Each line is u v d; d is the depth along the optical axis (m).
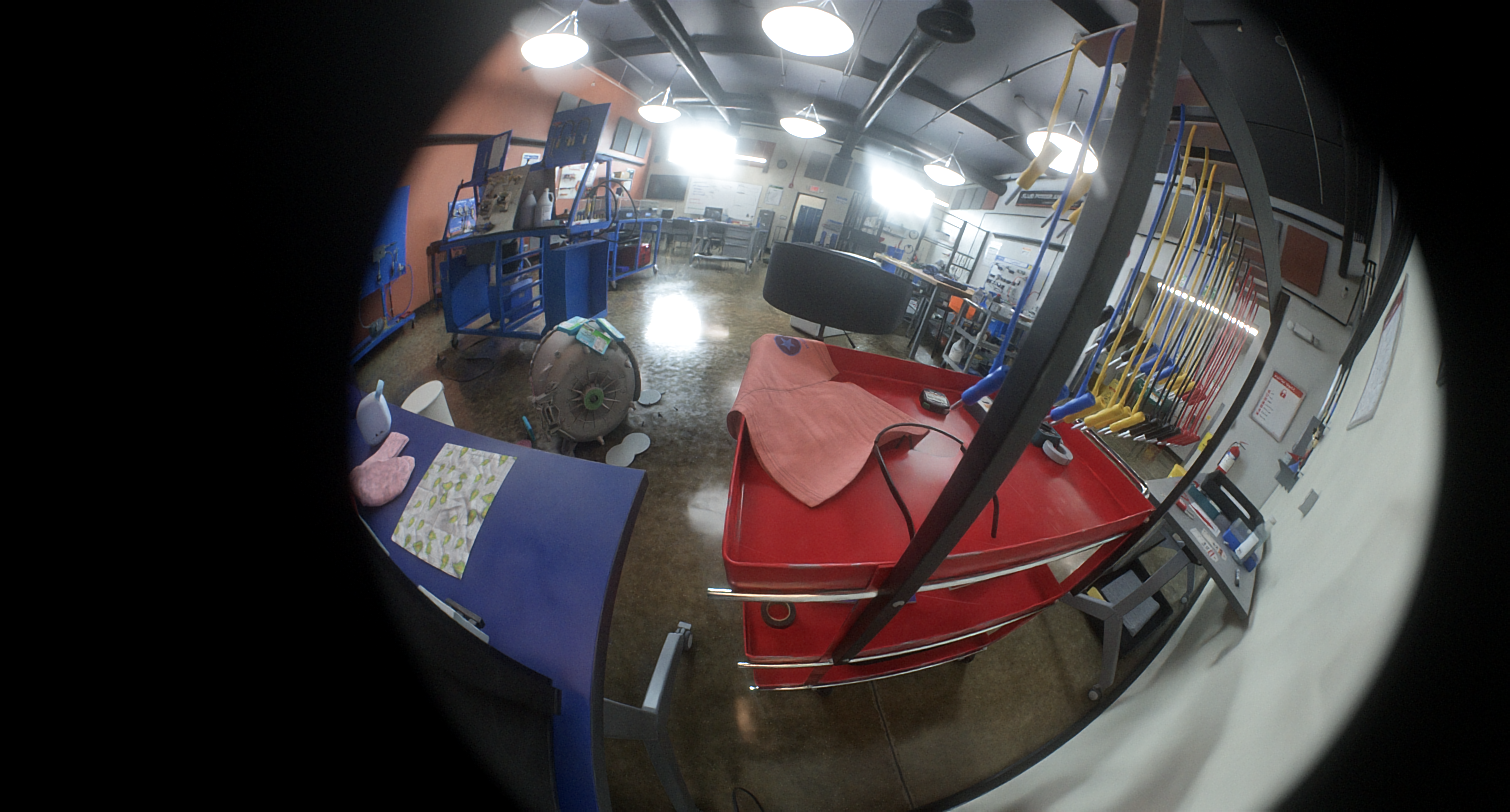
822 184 7.776
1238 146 0.072
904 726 0.612
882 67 2.833
